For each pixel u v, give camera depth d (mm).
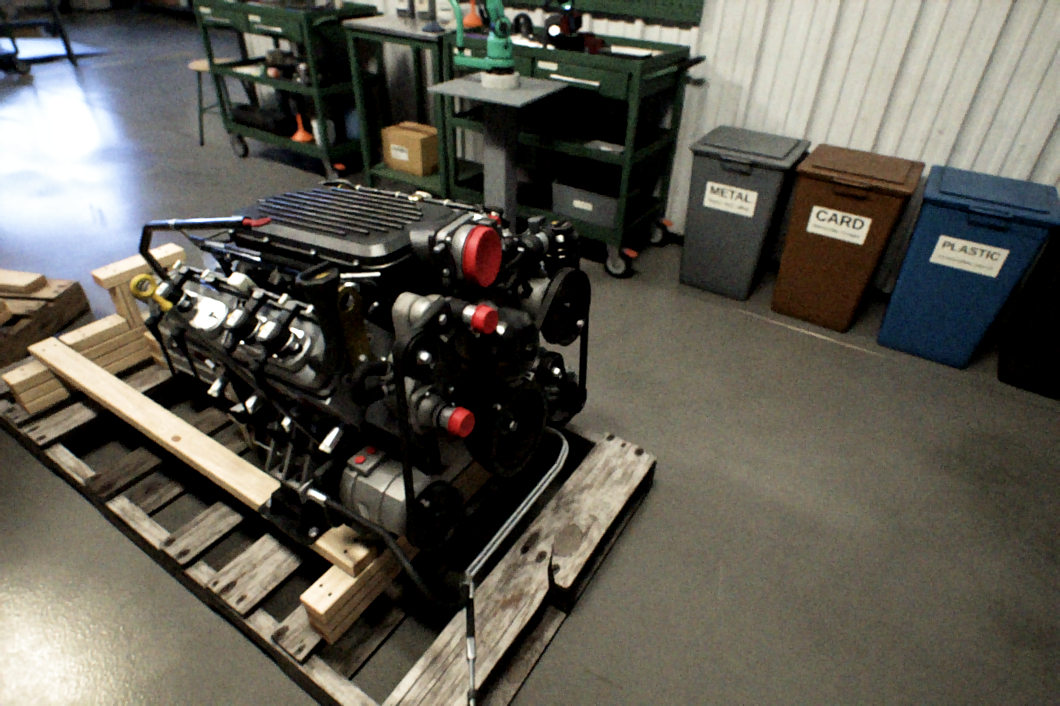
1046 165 2164
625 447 1677
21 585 1420
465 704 1113
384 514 1034
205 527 1411
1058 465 1870
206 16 3370
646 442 1889
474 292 1117
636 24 2694
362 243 1033
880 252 2214
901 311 2272
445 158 2978
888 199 2107
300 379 965
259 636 1236
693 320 2489
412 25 2871
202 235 2974
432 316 937
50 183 3454
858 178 2126
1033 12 1998
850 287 2332
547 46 2461
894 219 2132
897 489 1765
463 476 1430
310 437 1111
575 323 1325
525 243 1217
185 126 4446
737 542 1592
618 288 2687
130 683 1250
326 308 874
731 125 2690
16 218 3058
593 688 1274
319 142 3499
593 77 2347
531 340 1086
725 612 1427
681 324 2460
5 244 2823
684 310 2552
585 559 1376
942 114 2260
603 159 2486
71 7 9084
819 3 2310
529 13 2966
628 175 2462
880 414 2040
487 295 1203
